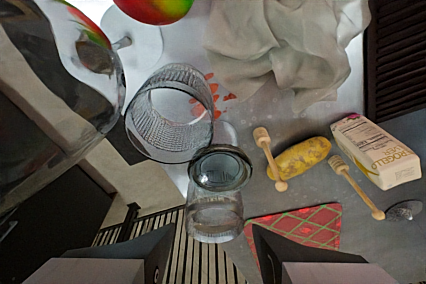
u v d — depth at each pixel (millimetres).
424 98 263
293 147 296
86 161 1451
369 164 221
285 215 406
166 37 227
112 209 1751
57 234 1085
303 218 412
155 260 95
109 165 1475
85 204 1302
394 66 244
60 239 1090
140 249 91
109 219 1828
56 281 68
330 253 89
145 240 103
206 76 251
